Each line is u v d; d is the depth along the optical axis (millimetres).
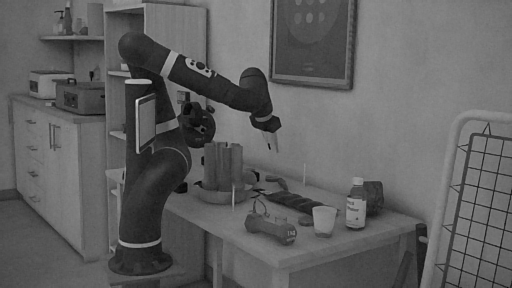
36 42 4393
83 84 3332
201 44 2779
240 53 2577
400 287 1464
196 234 2935
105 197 3199
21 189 4312
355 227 1648
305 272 2315
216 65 2758
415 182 1811
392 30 1838
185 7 2692
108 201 3174
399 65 1826
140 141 1598
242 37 2553
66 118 3115
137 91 1635
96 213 3179
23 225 3815
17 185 4421
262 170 2462
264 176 2344
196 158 2863
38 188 3859
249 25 2501
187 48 2733
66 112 3278
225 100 1724
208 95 1713
